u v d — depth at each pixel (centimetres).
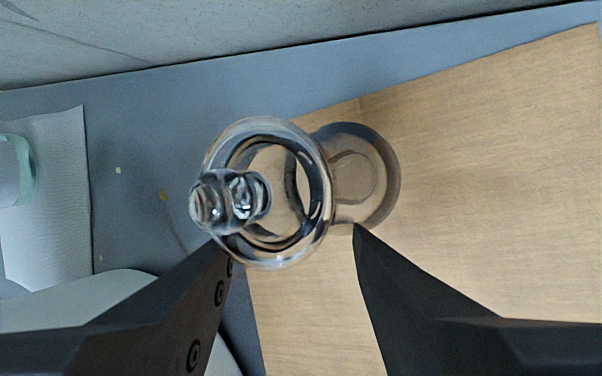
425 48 16.8
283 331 22.1
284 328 22.1
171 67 25.6
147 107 27.3
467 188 16.1
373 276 10.1
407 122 17.2
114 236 31.0
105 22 19.8
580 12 13.9
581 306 14.4
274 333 22.5
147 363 6.5
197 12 18.1
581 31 13.6
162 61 28.5
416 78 17.2
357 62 18.6
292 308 21.6
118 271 28.0
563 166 14.3
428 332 7.1
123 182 29.7
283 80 20.9
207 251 10.2
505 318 6.6
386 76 17.9
